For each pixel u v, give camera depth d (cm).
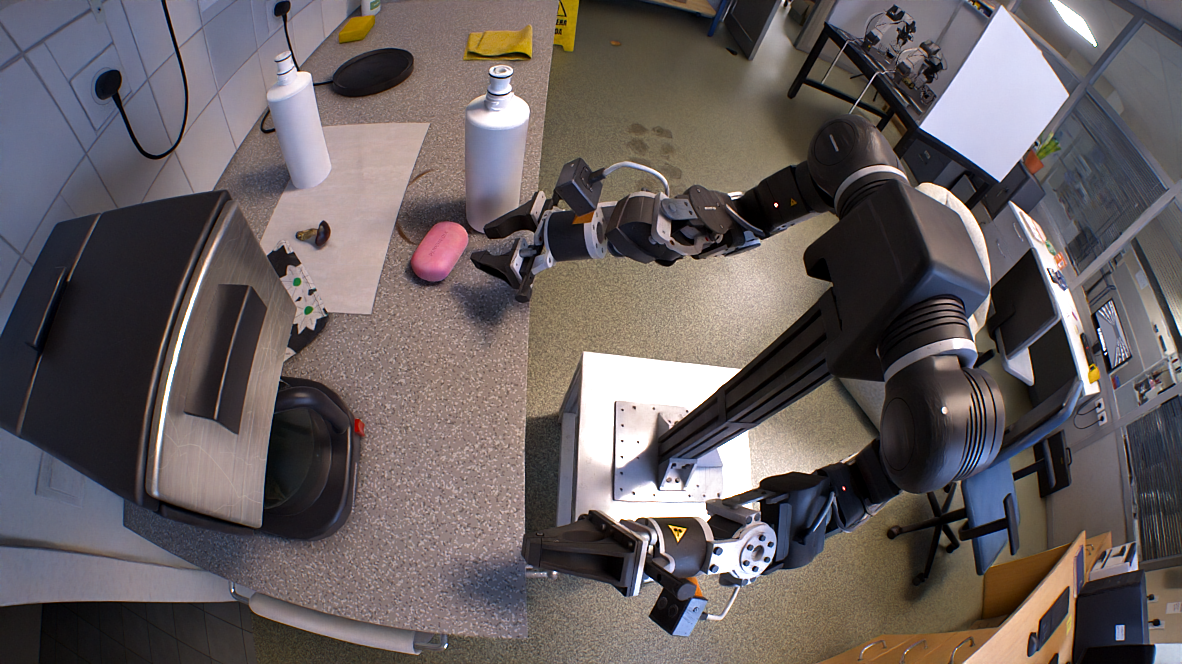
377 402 46.4
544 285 165.6
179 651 62.5
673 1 293.8
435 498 43.3
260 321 18.2
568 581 120.9
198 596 39.9
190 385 13.9
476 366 51.0
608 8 304.7
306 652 87.4
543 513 129.2
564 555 30.1
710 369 108.6
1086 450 144.8
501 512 44.2
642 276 176.7
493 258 49.0
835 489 40.9
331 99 67.9
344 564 37.3
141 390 11.3
